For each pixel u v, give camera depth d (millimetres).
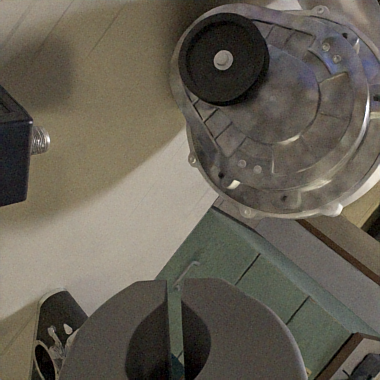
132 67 387
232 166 366
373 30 391
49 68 341
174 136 464
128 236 504
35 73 336
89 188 430
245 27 346
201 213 569
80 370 137
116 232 488
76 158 401
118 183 450
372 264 2293
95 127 396
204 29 359
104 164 425
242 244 1743
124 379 133
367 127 369
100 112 391
